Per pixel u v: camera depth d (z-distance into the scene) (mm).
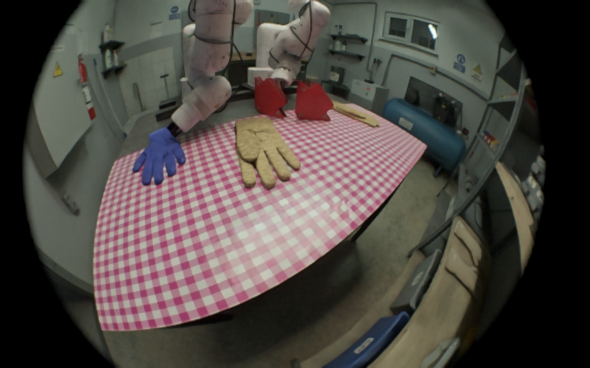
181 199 208
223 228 183
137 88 1456
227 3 182
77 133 397
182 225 176
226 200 217
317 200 230
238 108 499
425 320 173
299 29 370
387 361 115
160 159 262
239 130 352
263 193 233
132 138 339
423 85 1511
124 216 160
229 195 225
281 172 255
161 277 117
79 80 315
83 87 417
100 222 134
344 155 325
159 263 129
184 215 188
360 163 308
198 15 183
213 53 246
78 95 348
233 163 280
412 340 139
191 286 120
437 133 1320
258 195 230
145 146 309
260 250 167
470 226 394
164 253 141
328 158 312
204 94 303
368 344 282
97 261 88
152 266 123
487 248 258
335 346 357
